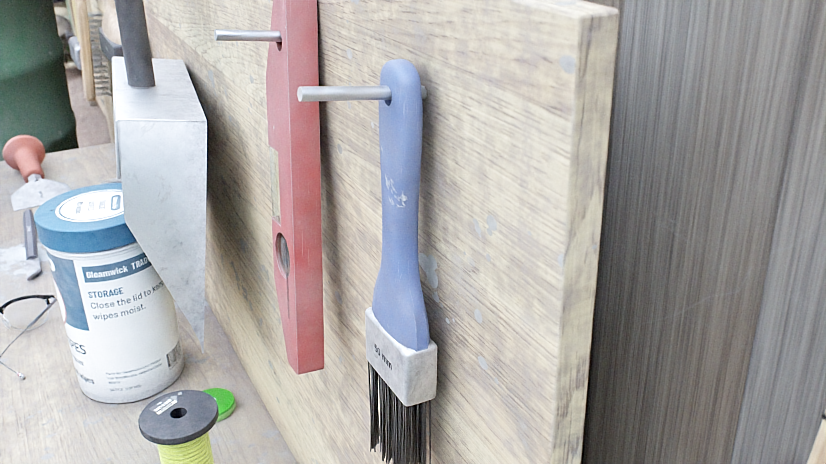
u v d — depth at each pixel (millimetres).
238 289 869
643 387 415
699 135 344
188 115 671
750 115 320
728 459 376
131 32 711
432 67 360
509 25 299
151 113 664
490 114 325
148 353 876
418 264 397
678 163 358
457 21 332
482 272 360
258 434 837
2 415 876
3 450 824
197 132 665
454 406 420
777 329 327
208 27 729
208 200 912
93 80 1297
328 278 569
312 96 346
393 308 404
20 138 1506
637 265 397
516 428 364
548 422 337
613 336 426
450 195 372
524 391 349
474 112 336
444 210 381
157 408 712
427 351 401
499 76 312
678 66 345
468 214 360
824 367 312
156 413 706
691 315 374
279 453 810
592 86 276
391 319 408
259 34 467
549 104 287
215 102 770
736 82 322
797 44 295
